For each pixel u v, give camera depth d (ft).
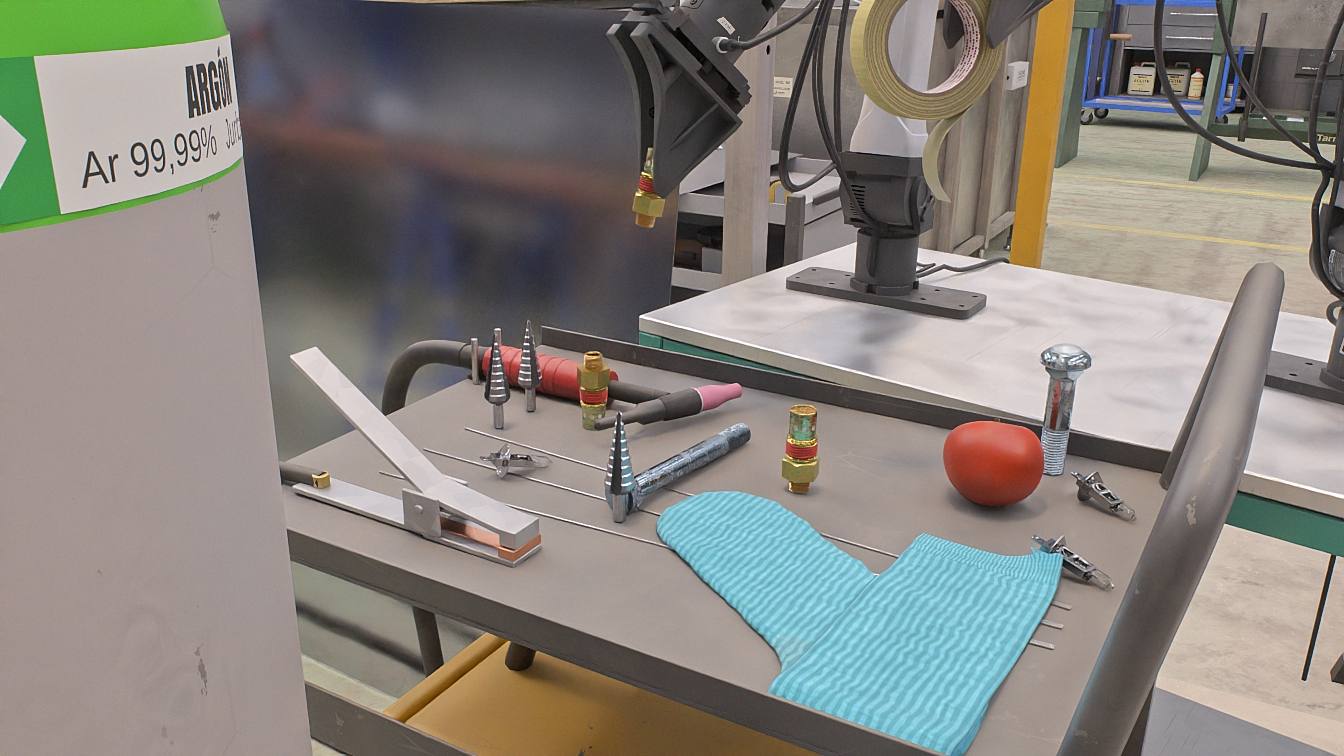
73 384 0.873
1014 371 3.106
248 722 1.126
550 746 2.599
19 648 0.884
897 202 3.509
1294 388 2.971
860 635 1.886
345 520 2.315
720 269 7.892
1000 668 1.819
